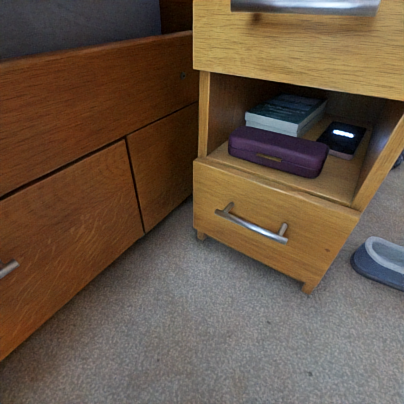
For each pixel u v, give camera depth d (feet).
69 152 1.059
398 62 0.704
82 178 1.174
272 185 1.212
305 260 1.331
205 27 0.952
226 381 1.215
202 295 1.567
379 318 1.451
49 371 1.248
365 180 0.993
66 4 0.994
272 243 1.403
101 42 1.166
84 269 1.425
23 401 1.154
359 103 1.769
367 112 1.772
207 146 1.371
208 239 1.928
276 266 1.493
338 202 1.109
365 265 1.625
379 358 1.290
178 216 2.129
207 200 1.516
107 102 1.122
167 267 1.730
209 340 1.360
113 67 1.079
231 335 1.380
